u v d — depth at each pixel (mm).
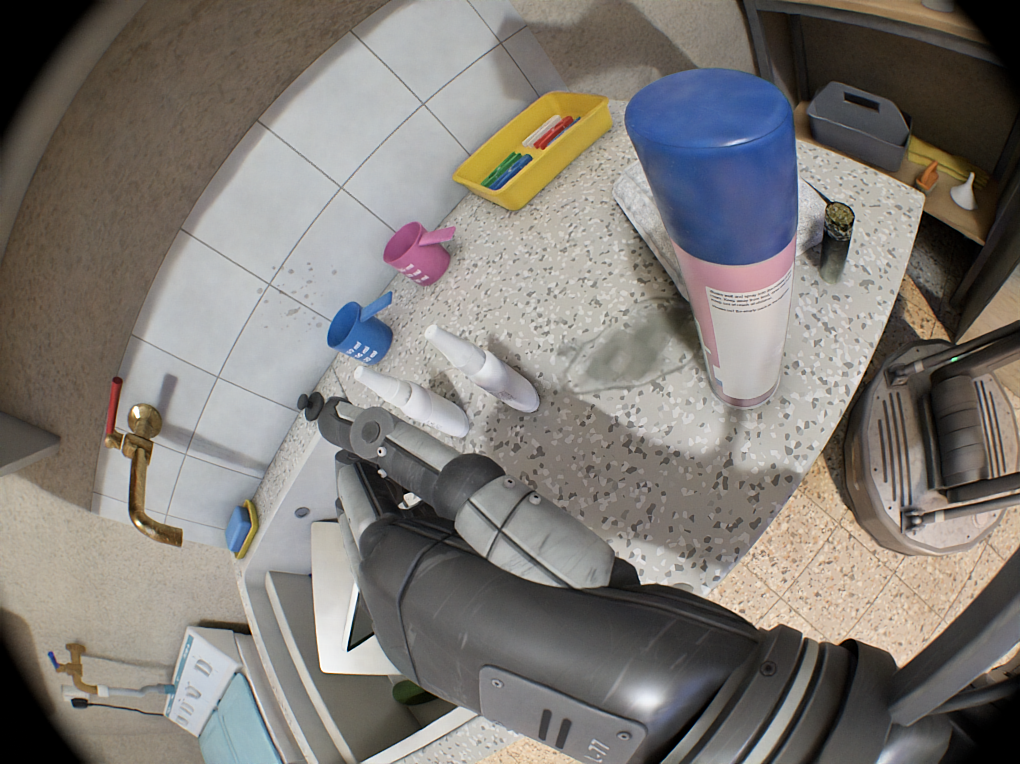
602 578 81
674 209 111
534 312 373
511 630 72
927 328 730
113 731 458
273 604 497
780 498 214
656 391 287
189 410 408
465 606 77
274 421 517
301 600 535
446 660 78
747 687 51
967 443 388
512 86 444
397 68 344
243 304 401
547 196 430
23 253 149
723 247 112
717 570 219
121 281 269
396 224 482
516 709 70
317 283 457
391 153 416
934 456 472
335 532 551
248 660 586
